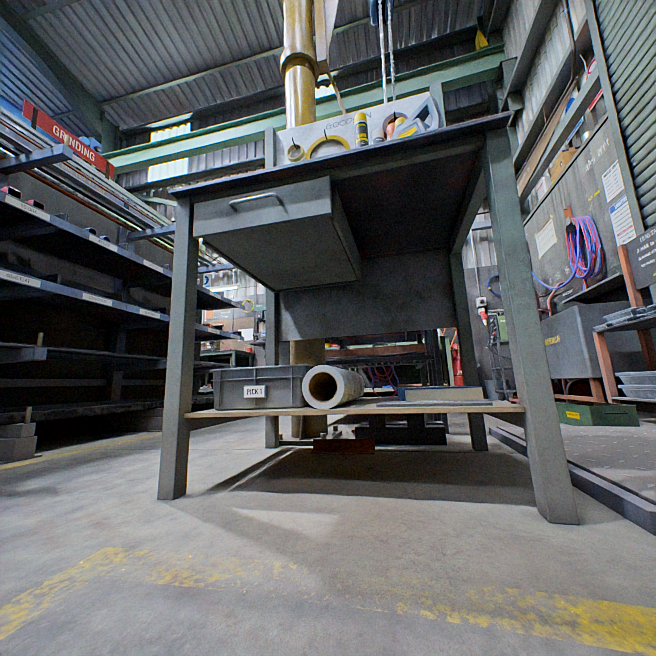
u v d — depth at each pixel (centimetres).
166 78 637.1
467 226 108.0
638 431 122.9
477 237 493.6
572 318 214.2
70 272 220.1
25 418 142.6
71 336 216.9
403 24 551.8
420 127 103.6
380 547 50.3
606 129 240.4
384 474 89.9
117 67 621.9
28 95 677.6
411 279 137.6
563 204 303.8
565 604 37.0
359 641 32.6
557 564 44.7
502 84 460.1
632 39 204.3
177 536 57.5
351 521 60.1
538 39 364.0
